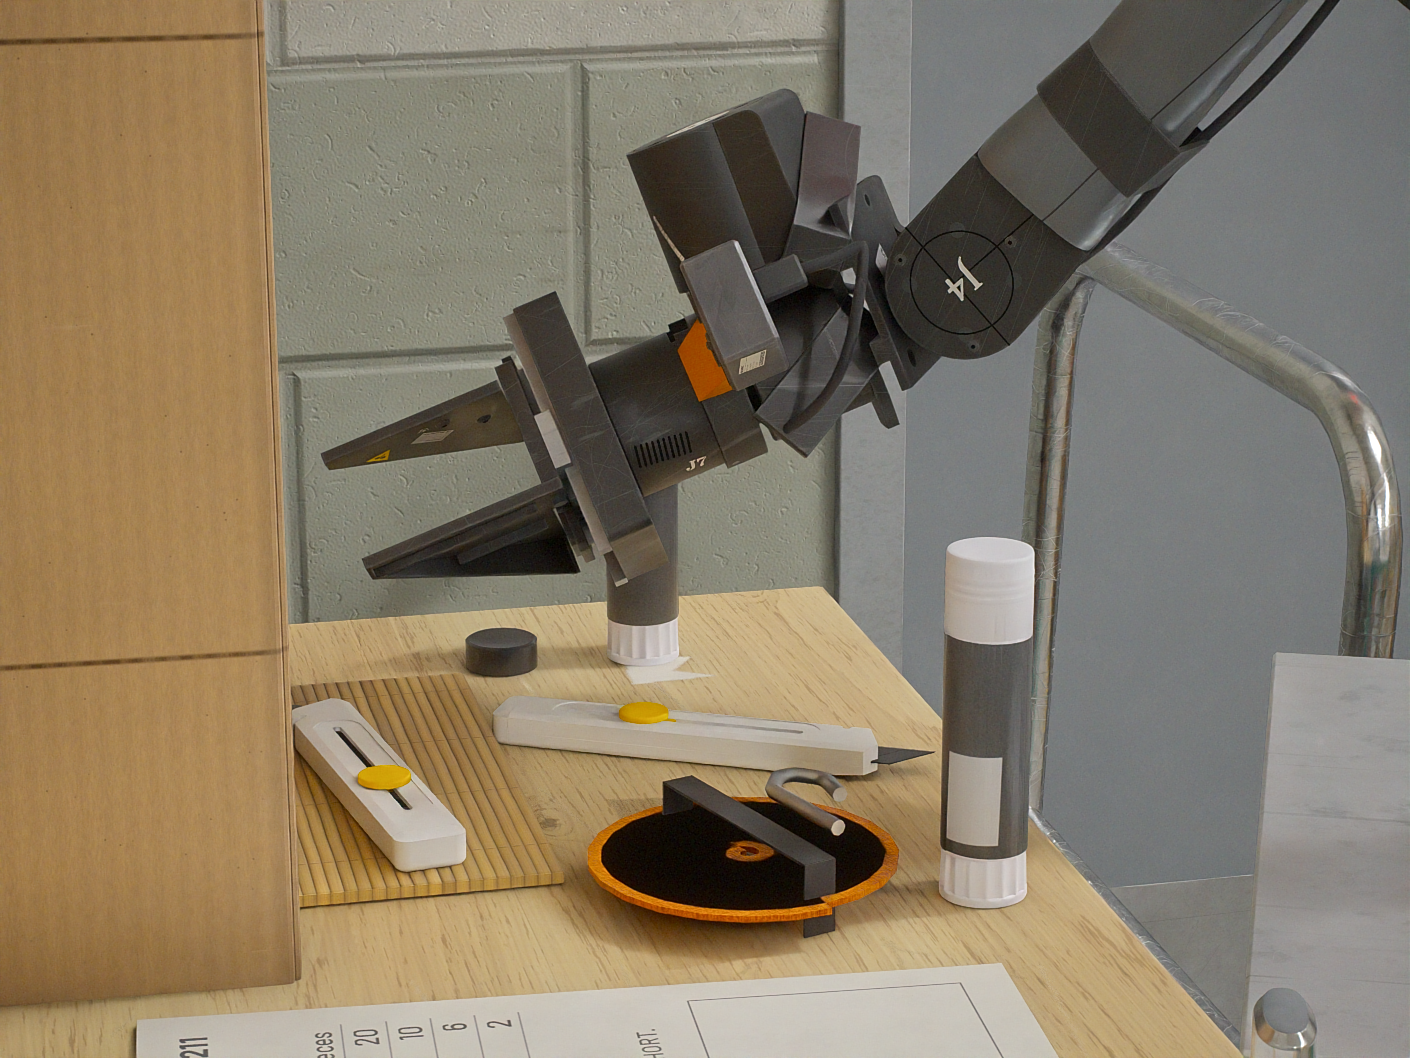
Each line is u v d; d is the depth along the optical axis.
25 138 0.991
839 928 1.123
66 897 1.059
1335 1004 1.115
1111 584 2.645
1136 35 1.201
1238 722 2.704
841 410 1.275
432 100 2.248
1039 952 1.104
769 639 1.422
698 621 1.446
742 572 2.392
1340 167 2.591
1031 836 1.203
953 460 2.585
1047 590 2.204
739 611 1.460
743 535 2.385
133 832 1.057
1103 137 1.213
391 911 1.139
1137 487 2.627
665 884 1.125
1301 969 1.142
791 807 1.151
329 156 2.242
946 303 1.254
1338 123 2.580
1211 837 2.728
